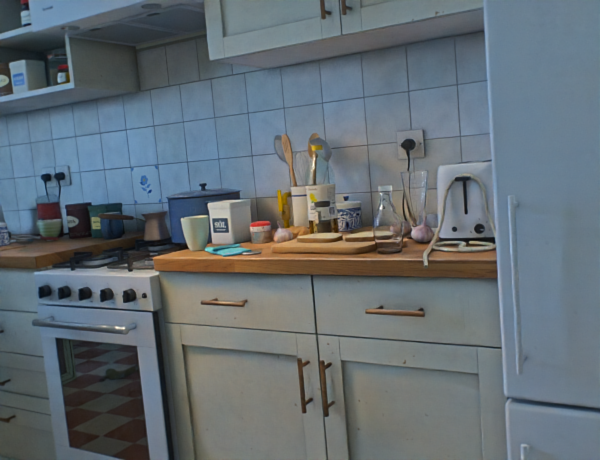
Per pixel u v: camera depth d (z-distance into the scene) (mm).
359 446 1567
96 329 1836
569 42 1149
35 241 2584
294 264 1561
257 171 2297
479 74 1857
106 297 1863
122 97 2586
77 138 2749
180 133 2456
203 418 1819
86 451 2030
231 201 1979
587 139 1156
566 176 1182
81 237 2558
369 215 2096
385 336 1481
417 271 1400
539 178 1207
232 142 2336
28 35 2439
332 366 1566
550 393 1250
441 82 1916
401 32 1753
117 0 1912
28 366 2191
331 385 1575
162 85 2469
